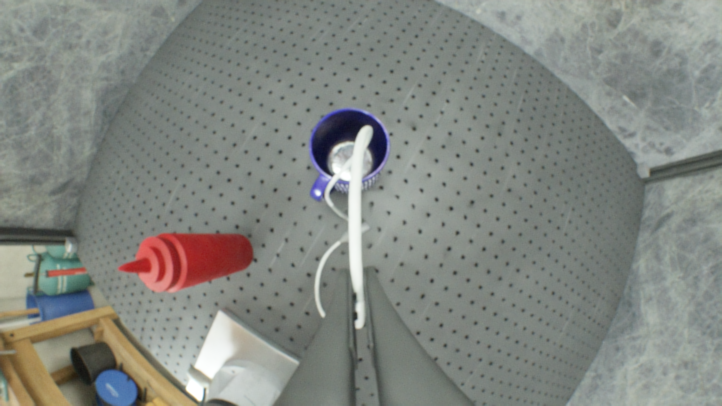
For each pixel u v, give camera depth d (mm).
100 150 357
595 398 221
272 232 331
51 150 231
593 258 314
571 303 306
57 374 493
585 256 315
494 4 309
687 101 138
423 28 367
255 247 329
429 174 341
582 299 305
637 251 302
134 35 301
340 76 356
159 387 789
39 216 234
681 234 192
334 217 332
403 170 337
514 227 325
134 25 285
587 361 286
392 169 338
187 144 349
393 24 369
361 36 366
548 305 308
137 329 312
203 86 362
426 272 321
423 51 367
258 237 330
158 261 153
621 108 279
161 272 154
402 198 333
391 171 338
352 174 91
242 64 364
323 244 328
